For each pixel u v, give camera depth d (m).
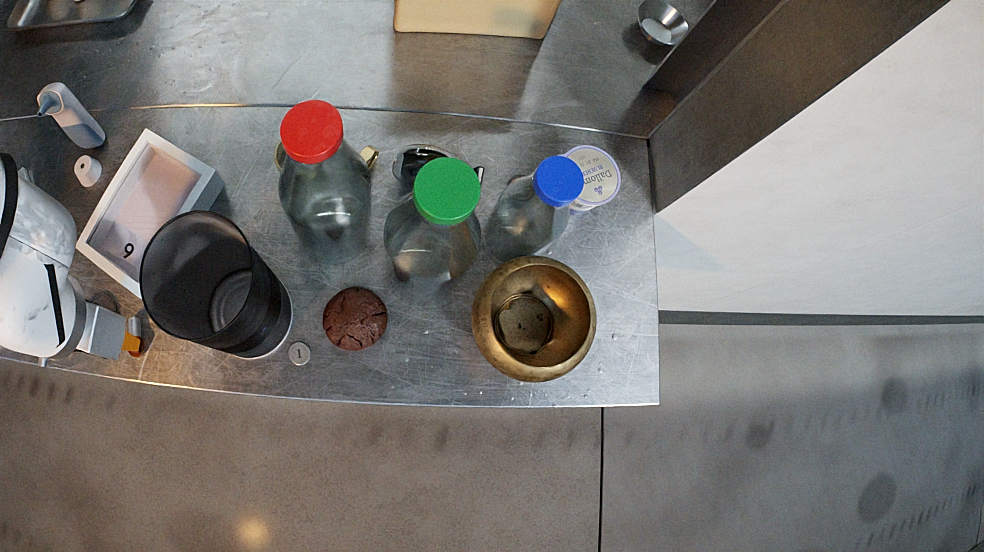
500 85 0.693
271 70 0.636
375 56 0.668
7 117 0.535
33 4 0.571
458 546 1.452
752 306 1.420
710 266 0.983
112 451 1.284
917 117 0.393
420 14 0.650
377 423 1.485
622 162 0.705
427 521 1.451
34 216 0.281
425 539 1.438
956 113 0.369
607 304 0.659
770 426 1.727
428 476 1.481
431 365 0.603
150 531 1.258
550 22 0.684
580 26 0.742
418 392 0.594
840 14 0.348
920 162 0.482
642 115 0.728
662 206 0.680
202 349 0.552
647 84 0.730
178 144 0.591
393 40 0.678
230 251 0.507
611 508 1.562
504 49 0.707
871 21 0.314
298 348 0.574
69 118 0.472
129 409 1.327
